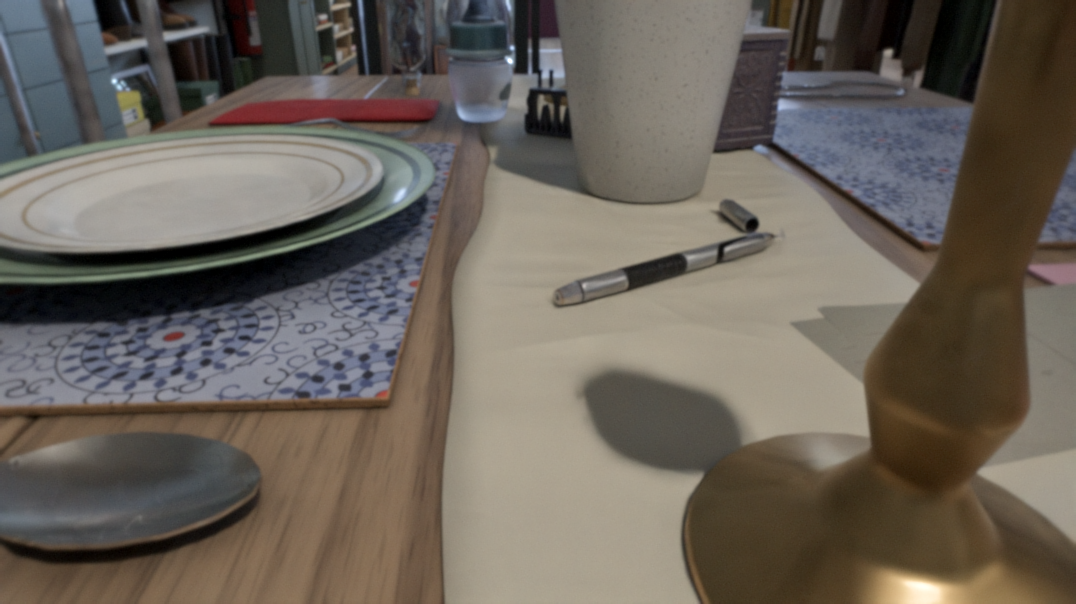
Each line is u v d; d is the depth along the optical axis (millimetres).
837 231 353
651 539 165
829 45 2518
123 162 397
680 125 366
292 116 605
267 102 661
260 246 287
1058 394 218
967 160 115
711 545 155
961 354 121
